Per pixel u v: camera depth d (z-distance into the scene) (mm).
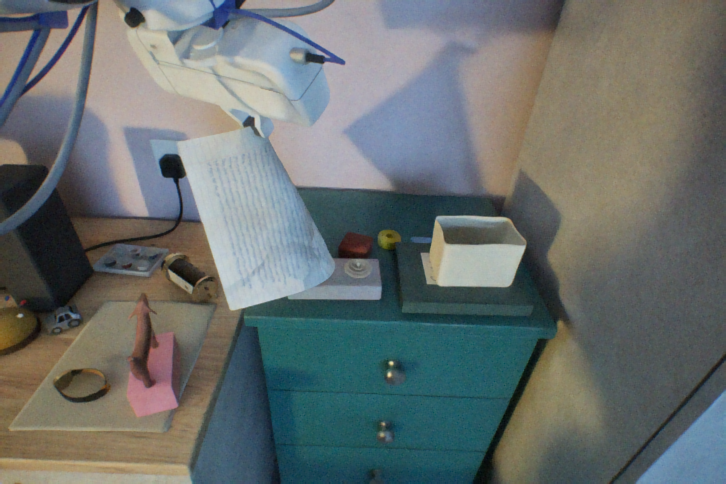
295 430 757
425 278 614
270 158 453
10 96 221
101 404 546
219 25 308
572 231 610
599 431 524
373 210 816
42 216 630
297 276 516
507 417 823
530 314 592
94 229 884
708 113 383
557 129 670
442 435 763
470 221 623
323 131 820
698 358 381
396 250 670
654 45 457
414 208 831
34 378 575
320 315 569
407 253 664
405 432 758
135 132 824
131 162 864
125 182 892
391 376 607
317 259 530
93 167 871
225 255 472
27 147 845
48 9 201
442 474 855
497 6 688
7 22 208
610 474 499
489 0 683
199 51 333
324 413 722
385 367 643
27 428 515
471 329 572
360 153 847
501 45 724
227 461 723
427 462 825
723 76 369
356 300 598
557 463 623
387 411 717
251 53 303
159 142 827
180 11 280
